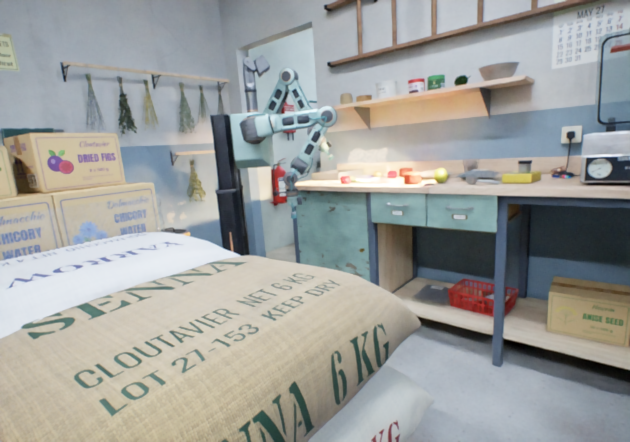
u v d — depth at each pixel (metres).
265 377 0.432
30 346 0.480
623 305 1.564
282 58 4.082
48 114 2.491
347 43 2.633
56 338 0.497
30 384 0.396
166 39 3.068
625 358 1.511
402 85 2.431
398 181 2.087
